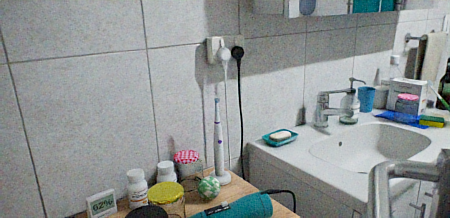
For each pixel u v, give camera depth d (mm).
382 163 431
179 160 901
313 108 1308
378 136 1291
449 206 419
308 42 1198
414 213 1020
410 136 1203
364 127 1274
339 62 1335
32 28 689
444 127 1215
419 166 426
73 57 750
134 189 833
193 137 1000
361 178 884
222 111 1042
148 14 827
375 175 404
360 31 1368
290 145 1096
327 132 1195
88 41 760
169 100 921
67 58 743
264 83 1119
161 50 871
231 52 961
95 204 803
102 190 869
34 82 716
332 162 1193
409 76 1715
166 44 875
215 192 867
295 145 1095
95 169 844
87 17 746
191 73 942
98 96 804
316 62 1251
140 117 882
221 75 1006
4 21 659
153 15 835
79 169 820
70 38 736
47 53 717
